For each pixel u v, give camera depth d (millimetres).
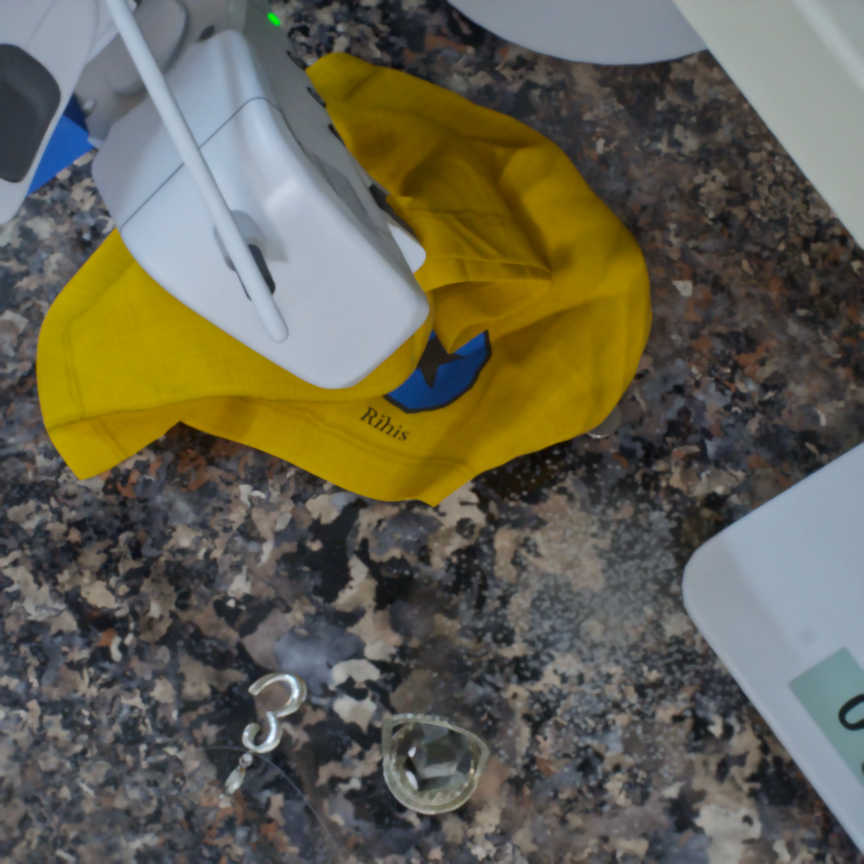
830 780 685
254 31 645
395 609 721
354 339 566
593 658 717
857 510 724
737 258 783
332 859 685
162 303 729
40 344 753
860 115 243
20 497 732
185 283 548
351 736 702
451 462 713
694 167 798
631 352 750
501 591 725
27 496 732
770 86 259
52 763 694
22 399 747
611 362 742
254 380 725
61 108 544
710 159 800
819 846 694
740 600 708
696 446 751
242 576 723
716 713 711
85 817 687
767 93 260
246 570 724
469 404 730
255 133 540
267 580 723
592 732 706
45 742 697
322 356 567
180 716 702
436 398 738
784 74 254
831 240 788
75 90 623
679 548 735
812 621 707
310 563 726
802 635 704
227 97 553
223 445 743
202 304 550
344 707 706
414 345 712
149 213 552
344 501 736
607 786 699
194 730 701
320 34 815
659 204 791
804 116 255
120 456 737
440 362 744
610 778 700
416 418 737
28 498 732
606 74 813
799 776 703
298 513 734
